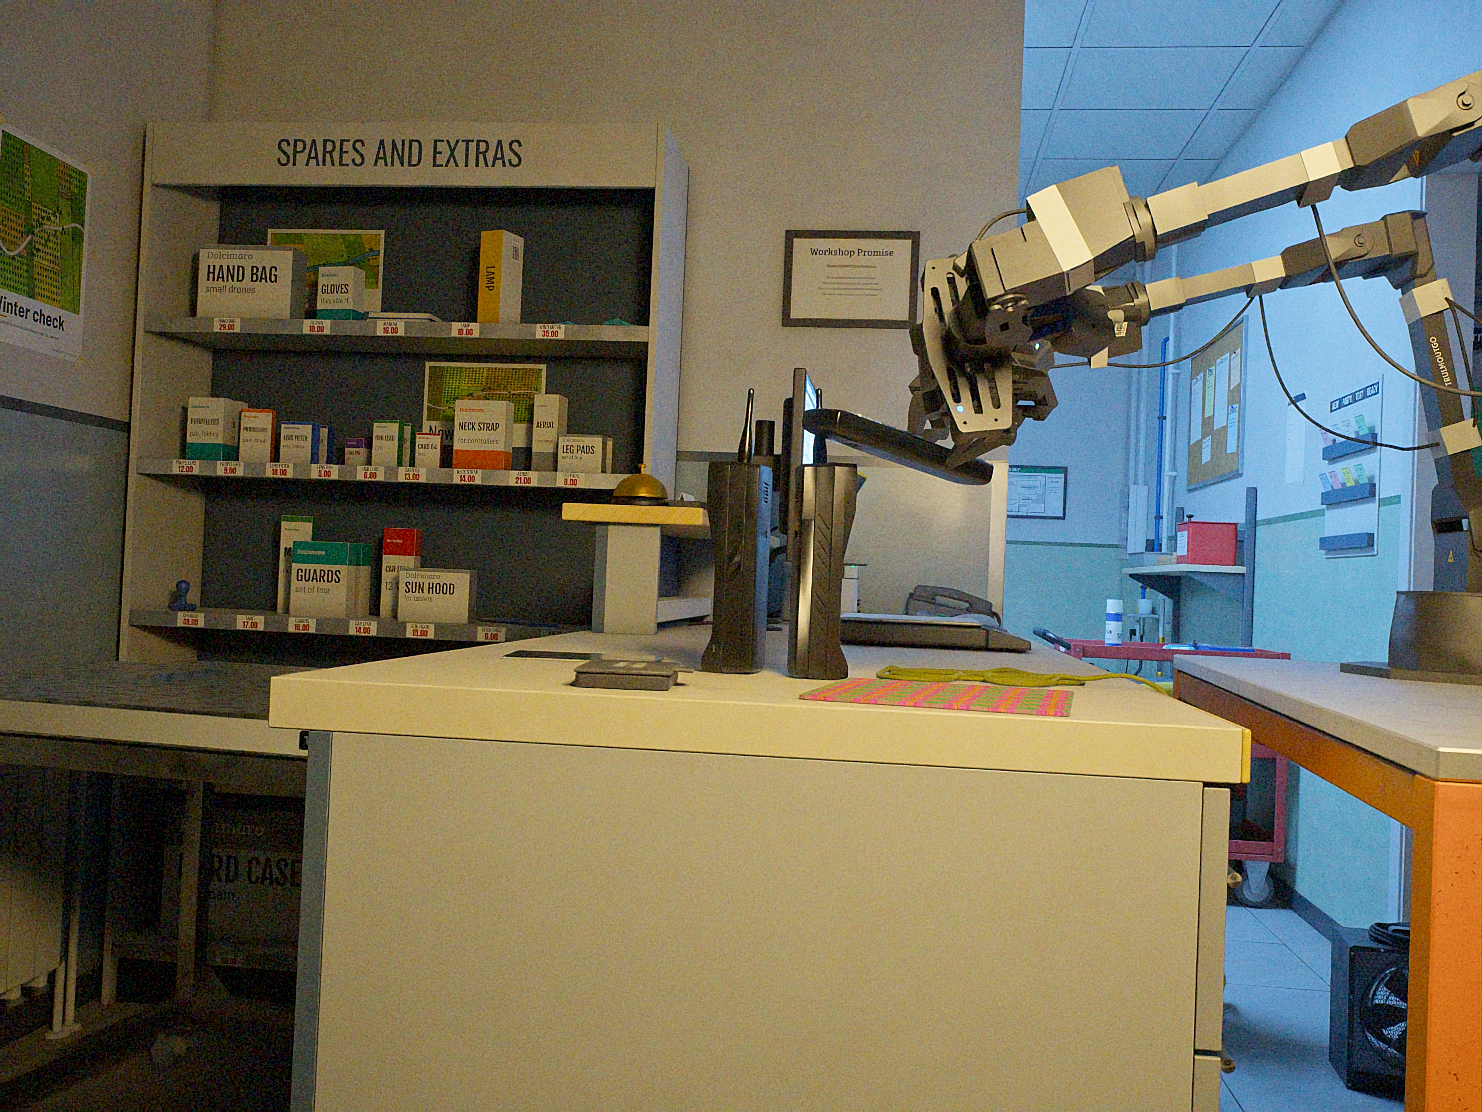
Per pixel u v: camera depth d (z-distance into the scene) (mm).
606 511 1870
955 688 1087
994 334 952
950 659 1580
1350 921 3741
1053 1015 898
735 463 1192
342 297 2983
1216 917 889
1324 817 3999
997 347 1006
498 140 2855
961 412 1003
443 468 2853
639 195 3125
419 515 3168
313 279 3214
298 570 2958
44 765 1912
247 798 3083
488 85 3197
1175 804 892
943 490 3045
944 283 1038
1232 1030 3059
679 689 1005
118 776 2919
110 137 2880
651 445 2799
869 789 916
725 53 3131
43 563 2711
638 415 3112
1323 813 4010
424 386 3175
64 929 2828
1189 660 1407
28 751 1920
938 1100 905
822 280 3079
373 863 956
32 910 2568
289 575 3076
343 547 2951
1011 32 3054
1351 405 3886
